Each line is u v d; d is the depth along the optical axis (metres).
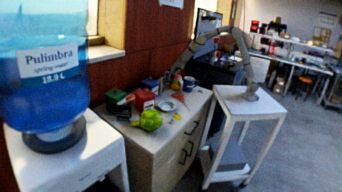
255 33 3.152
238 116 0.772
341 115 1.958
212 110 1.133
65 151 0.318
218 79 1.471
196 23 1.501
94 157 0.331
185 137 0.818
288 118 2.017
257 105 0.853
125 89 0.951
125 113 0.660
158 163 0.596
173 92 1.007
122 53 0.838
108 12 0.890
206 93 1.032
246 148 1.482
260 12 4.553
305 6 3.707
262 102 0.890
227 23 2.913
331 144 1.344
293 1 3.892
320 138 1.494
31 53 0.208
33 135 0.314
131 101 0.820
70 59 0.276
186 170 1.132
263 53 2.886
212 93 1.049
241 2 4.535
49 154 0.292
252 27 3.175
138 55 0.986
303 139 1.530
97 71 0.746
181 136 0.753
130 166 0.659
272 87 3.195
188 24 1.472
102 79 0.783
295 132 1.684
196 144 1.130
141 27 0.950
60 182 0.245
